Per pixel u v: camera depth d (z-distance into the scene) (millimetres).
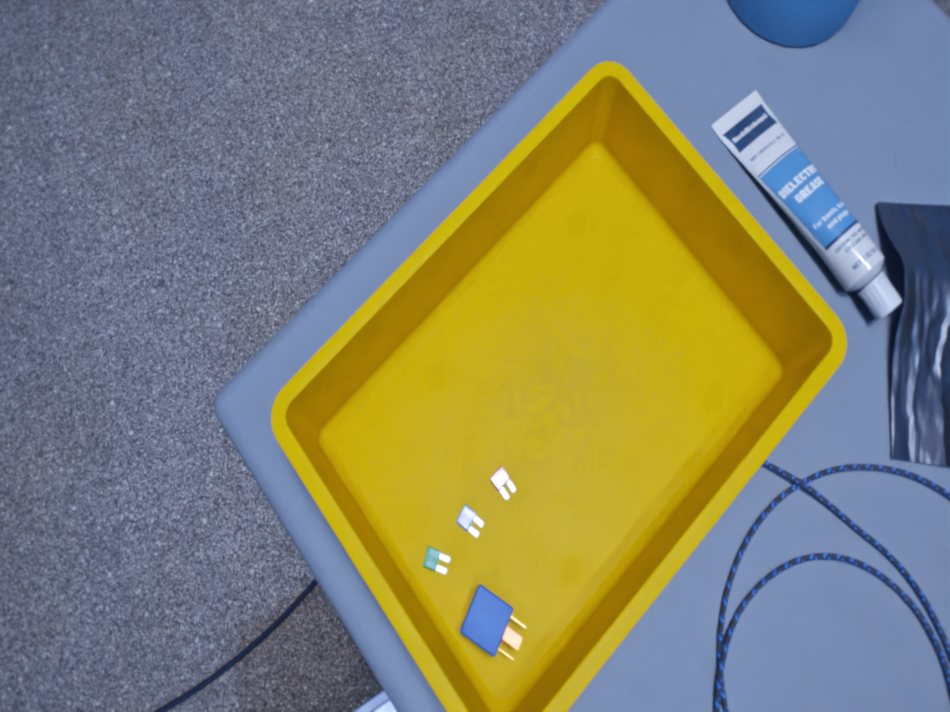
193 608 1162
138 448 1223
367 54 1402
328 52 1404
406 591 425
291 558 1179
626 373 479
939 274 478
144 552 1183
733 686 437
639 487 461
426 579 449
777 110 529
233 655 1145
